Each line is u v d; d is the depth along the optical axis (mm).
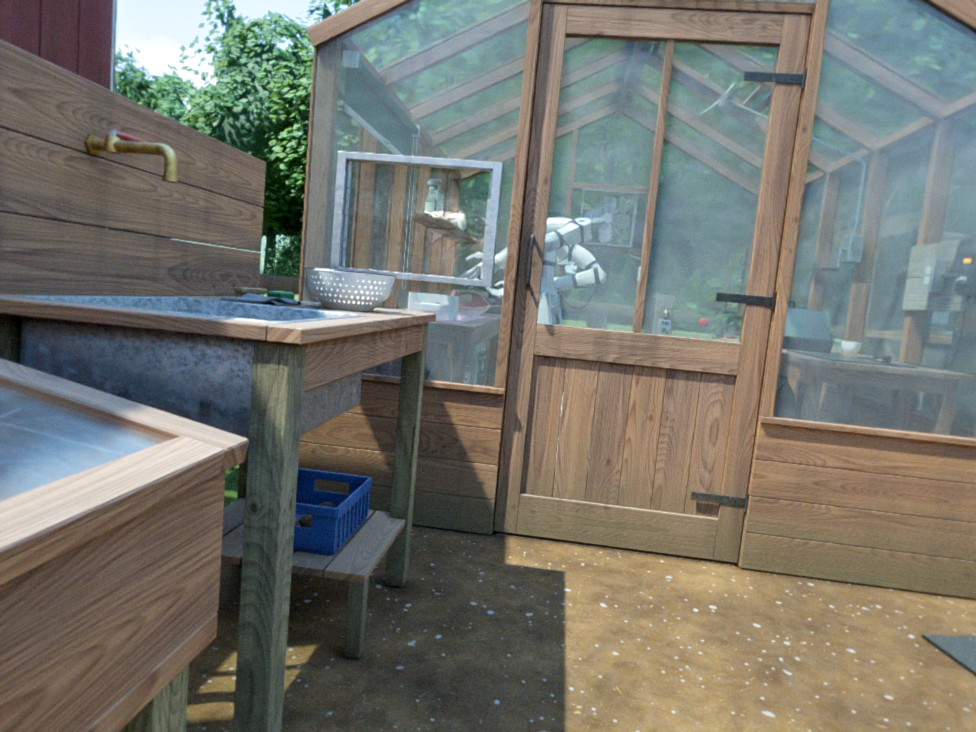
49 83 1173
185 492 629
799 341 3100
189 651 666
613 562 2376
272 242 39607
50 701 477
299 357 1025
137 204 1444
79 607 498
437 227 4213
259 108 34097
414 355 1949
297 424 1044
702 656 1783
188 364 1049
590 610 1990
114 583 536
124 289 1430
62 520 446
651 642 1833
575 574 2242
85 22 1891
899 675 1778
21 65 1112
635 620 1953
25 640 448
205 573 683
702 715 1522
